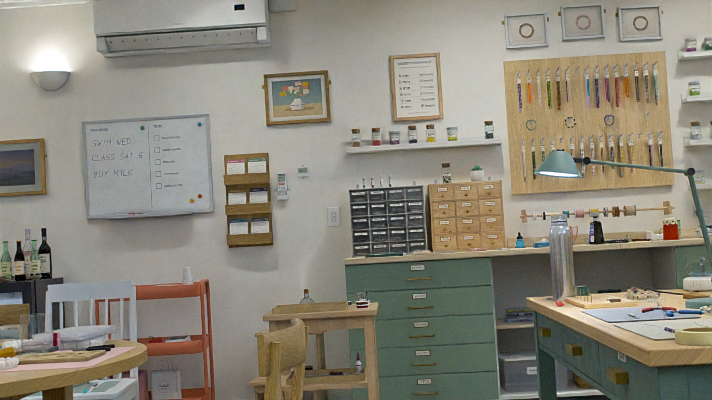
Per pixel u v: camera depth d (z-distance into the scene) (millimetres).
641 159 5649
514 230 5686
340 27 5777
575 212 5569
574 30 5712
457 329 5176
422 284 5193
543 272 5657
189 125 5772
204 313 5284
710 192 5651
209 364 5720
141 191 5766
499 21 5742
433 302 5187
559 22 5728
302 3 5792
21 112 5830
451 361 5169
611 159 5656
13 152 5805
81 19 5840
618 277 5639
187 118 5774
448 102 5733
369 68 5760
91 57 5828
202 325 5277
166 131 5776
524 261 5664
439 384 5167
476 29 5745
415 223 5702
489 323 5170
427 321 5182
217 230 5753
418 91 5734
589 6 5714
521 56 5728
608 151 5659
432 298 5188
